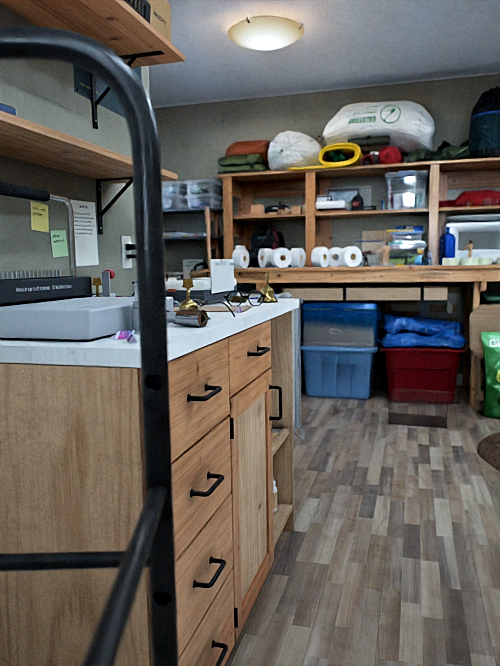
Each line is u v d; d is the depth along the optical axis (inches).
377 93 182.04
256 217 181.88
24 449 39.92
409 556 79.24
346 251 164.37
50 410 38.93
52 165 62.31
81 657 40.79
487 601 68.54
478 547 81.38
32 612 41.50
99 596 39.71
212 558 48.57
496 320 152.52
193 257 205.85
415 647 60.63
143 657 39.33
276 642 61.80
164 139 203.38
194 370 44.32
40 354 38.60
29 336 40.99
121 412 37.44
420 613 66.43
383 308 178.78
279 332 83.93
